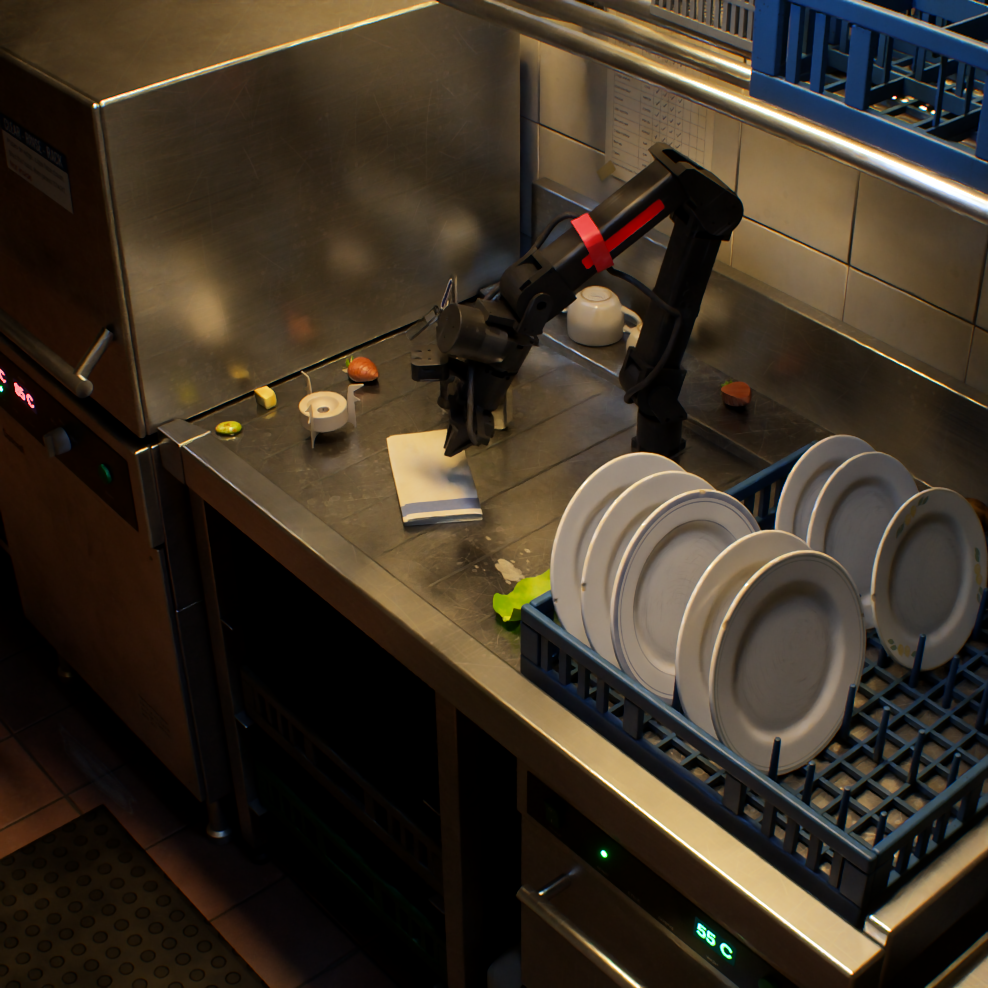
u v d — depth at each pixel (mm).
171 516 2352
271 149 2170
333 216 2297
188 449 2209
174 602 2440
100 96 1980
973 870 1579
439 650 1876
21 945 2618
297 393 2351
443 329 2019
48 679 3156
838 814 1622
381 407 2319
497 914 2355
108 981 2562
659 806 1676
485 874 2278
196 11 2225
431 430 2270
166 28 2173
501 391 2068
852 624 1742
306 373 2396
